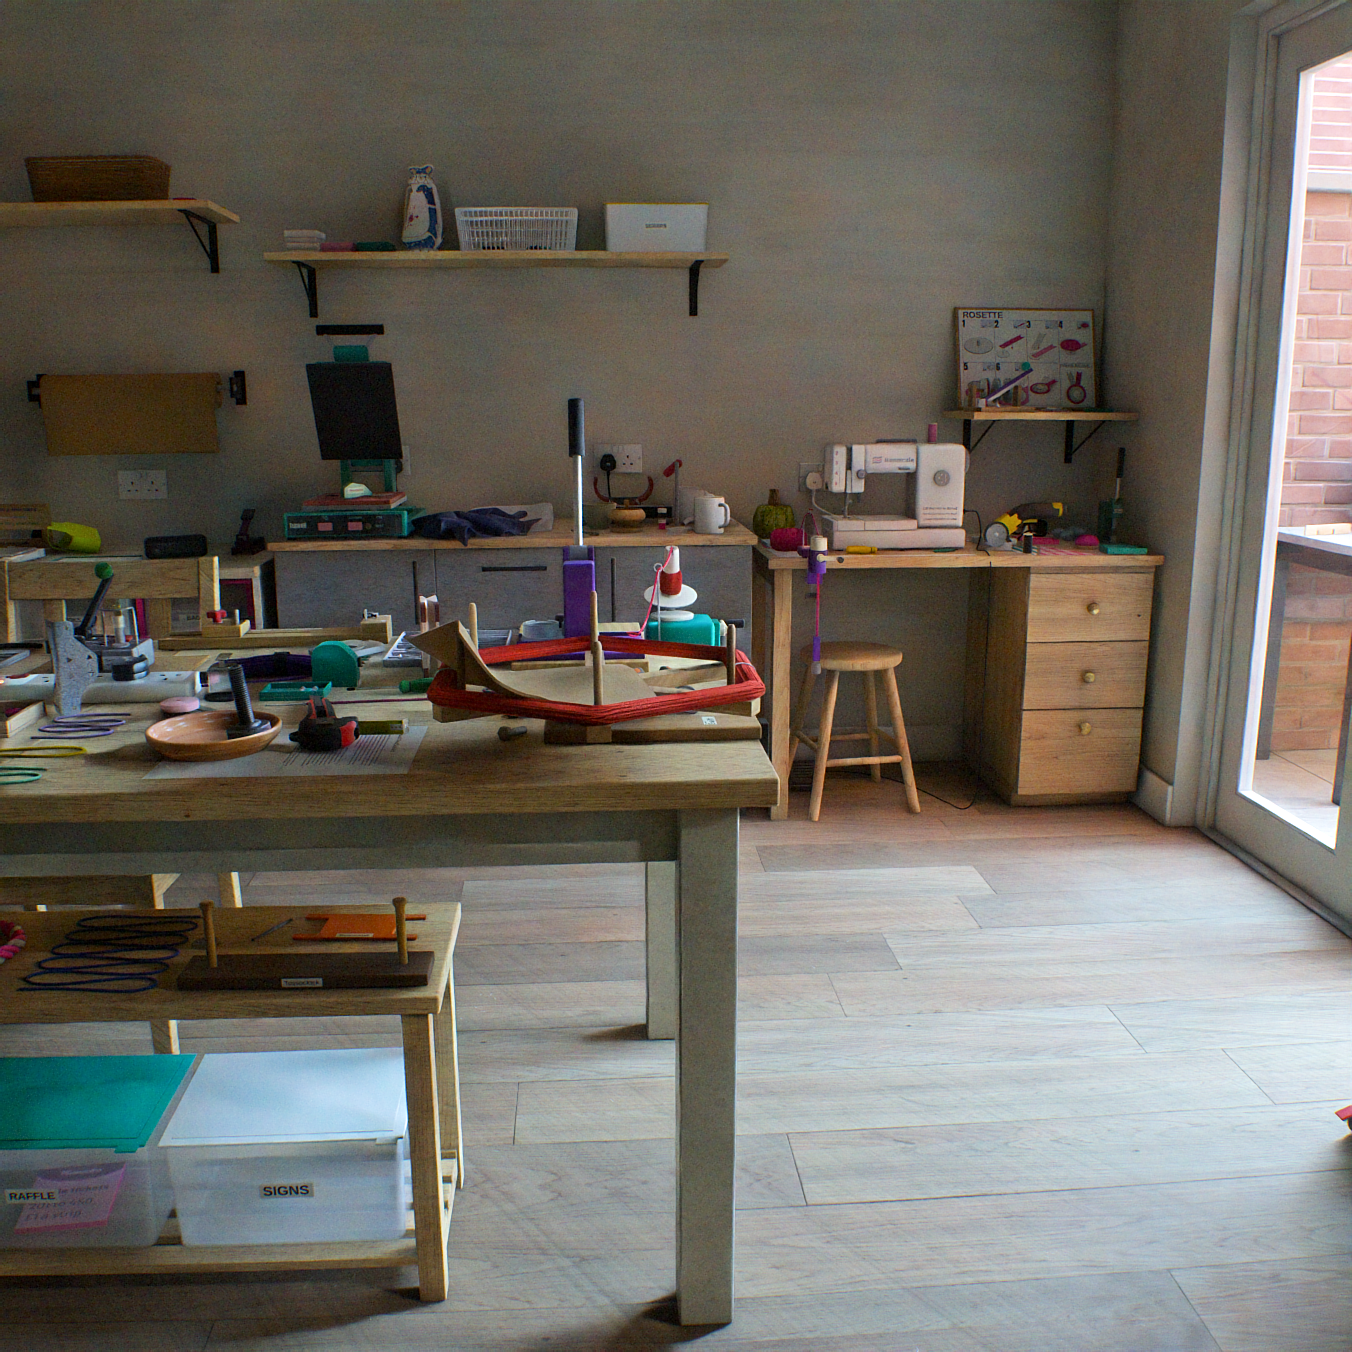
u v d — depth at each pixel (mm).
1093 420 3673
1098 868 3151
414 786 1367
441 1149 1857
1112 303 3752
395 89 3539
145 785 1369
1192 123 3212
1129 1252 1719
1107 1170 1908
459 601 3317
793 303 3751
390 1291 1653
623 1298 1642
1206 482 3245
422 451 3770
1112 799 3654
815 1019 2395
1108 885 3040
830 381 3810
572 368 3748
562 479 3818
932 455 3478
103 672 1859
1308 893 2939
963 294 3780
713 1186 1546
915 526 3496
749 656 3405
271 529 3788
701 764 1445
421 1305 1627
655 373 3768
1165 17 3334
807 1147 1981
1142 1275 1671
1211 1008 2416
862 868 3166
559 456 3802
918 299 3774
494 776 1402
